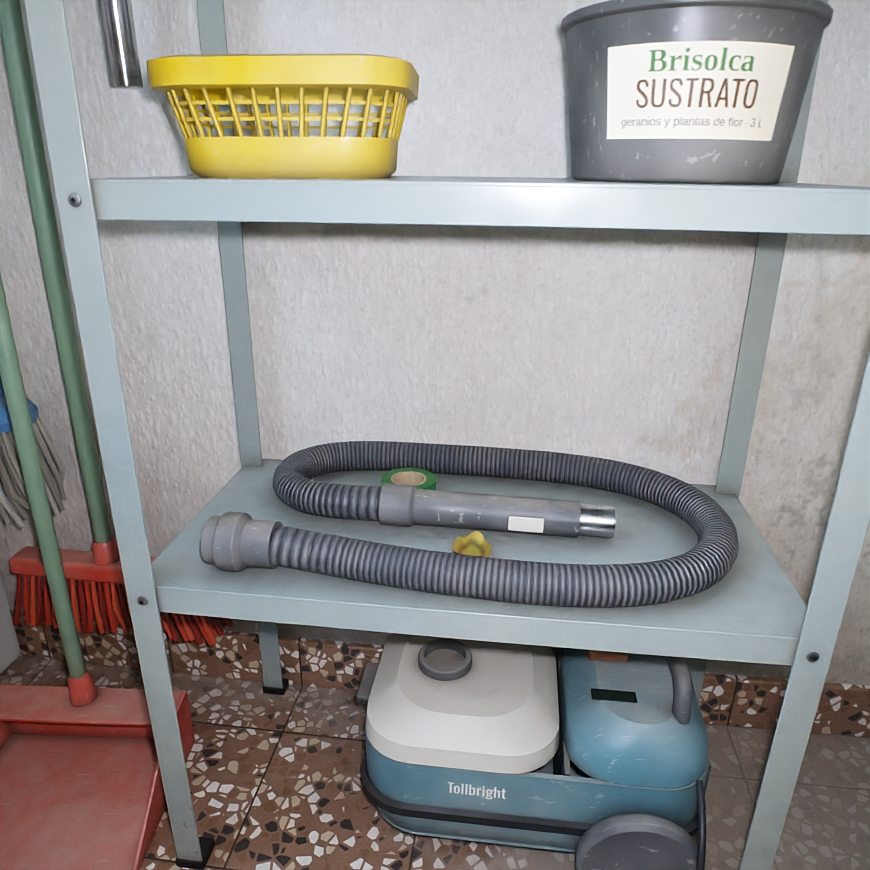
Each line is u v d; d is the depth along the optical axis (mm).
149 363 863
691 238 731
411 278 784
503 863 750
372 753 718
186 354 852
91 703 852
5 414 812
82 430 828
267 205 479
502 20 680
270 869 741
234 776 855
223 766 869
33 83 757
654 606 590
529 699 721
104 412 550
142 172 778
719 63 457
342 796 830
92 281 511
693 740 676
